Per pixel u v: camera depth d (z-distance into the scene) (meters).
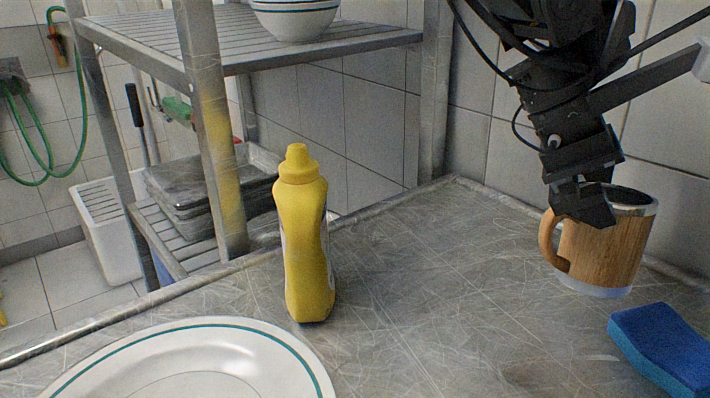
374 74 0.951
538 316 0.520
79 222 2.299
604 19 0.435
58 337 0.500
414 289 0.567
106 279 2.002
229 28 0.854
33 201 2.145
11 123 1.990
